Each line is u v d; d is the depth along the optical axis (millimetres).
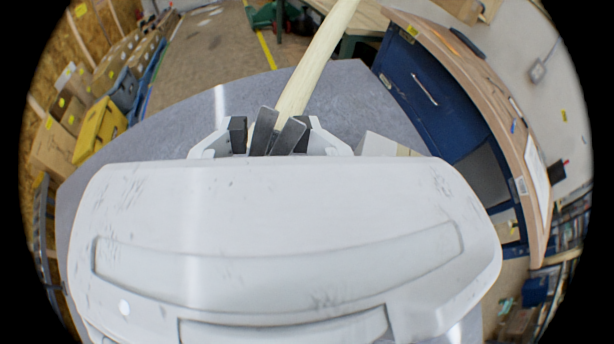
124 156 313
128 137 335
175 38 1923
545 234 126
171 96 1379
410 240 53
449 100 389
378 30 591
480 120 307
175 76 1502
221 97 395
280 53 1678
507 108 275
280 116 122
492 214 575
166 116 367
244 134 98
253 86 414
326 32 128
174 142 340
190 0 2349
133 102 1162
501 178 549
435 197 64
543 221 137
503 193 541
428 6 575
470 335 183
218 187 55
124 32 1422
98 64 956
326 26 129
